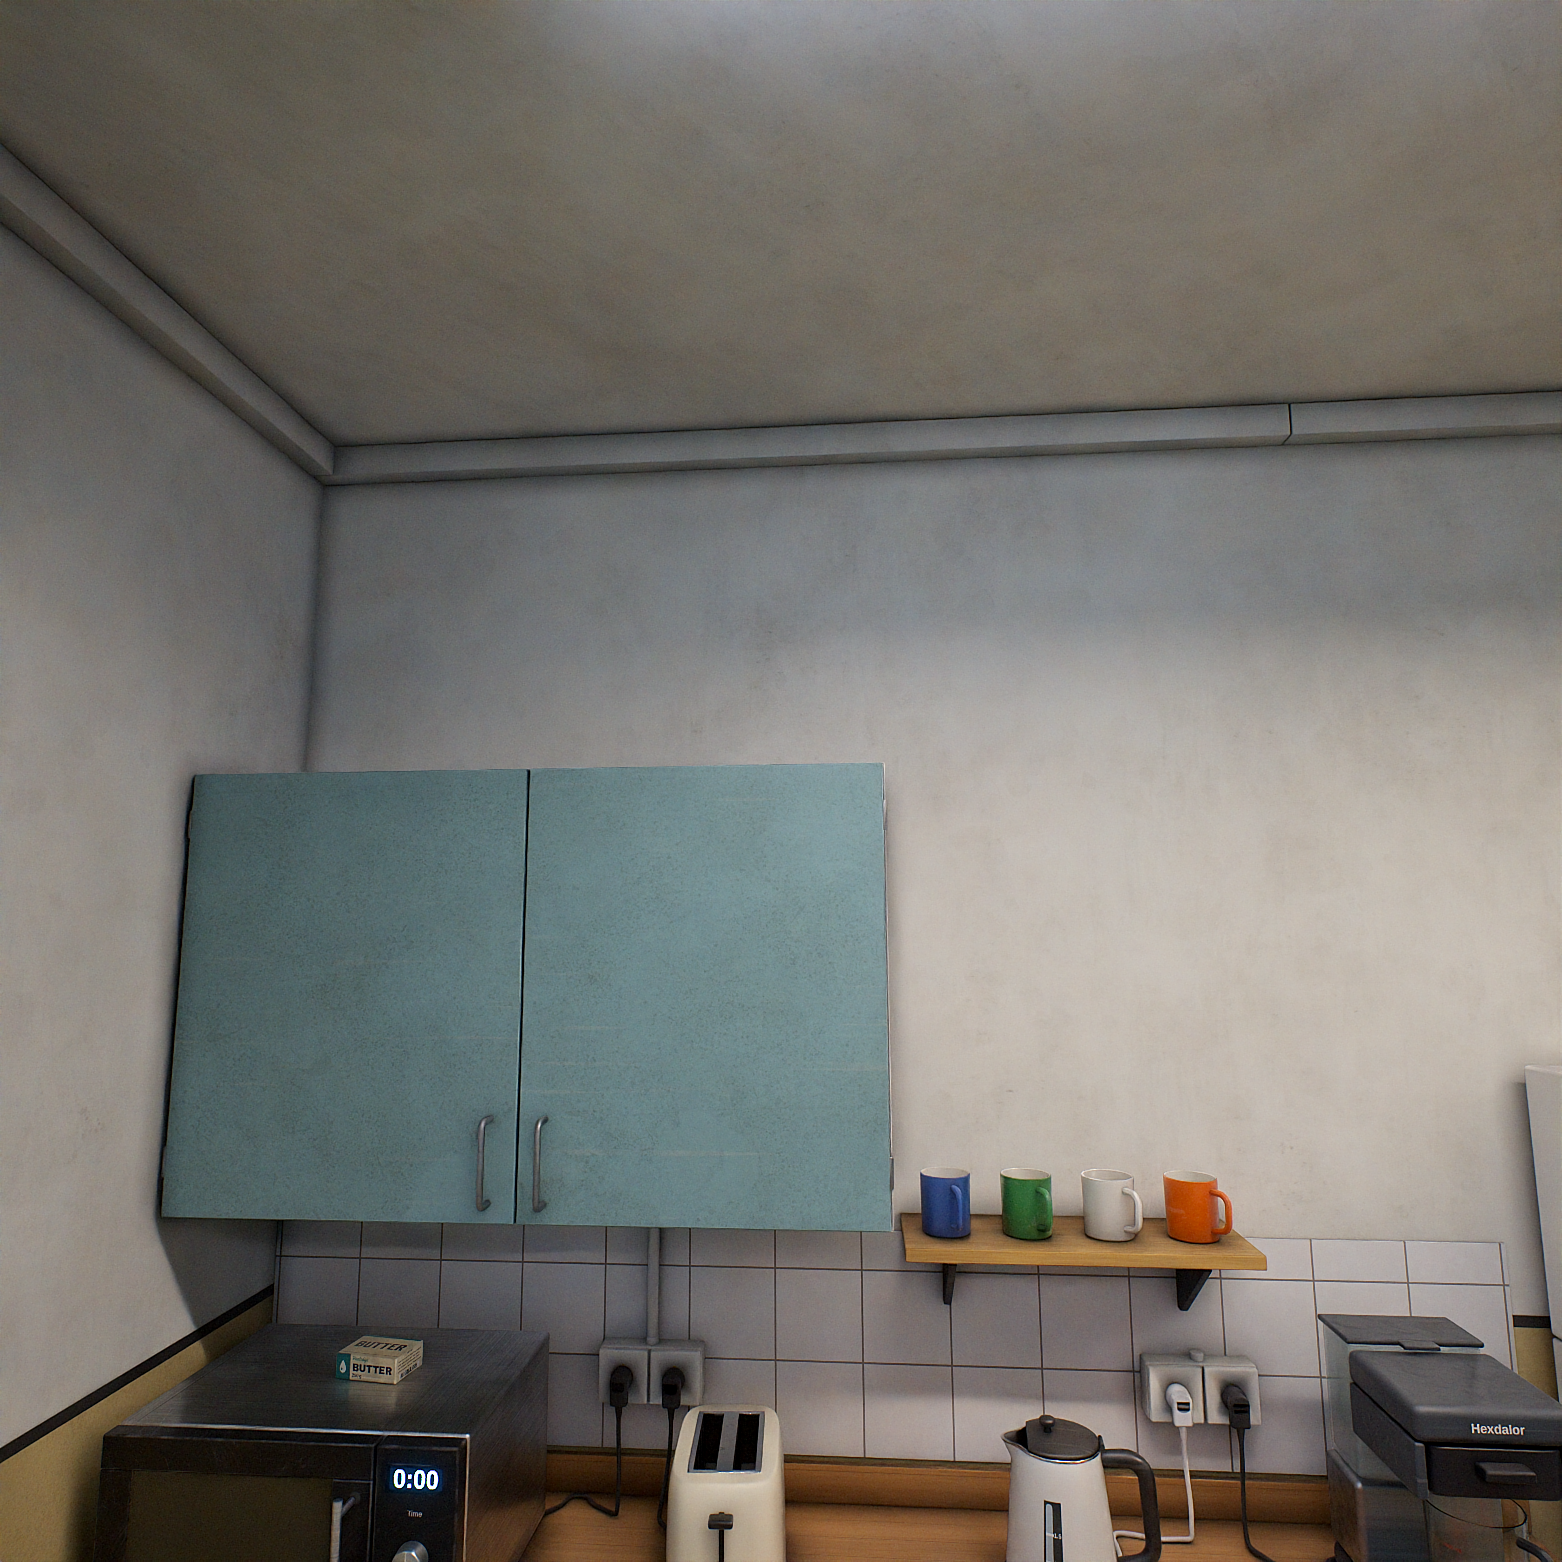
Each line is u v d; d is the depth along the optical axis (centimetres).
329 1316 183.4
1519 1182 170.4
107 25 108.5
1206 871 181.7
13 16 107.4
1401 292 155.3
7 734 129.5
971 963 183.0
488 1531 141.4
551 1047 152.5
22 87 116.5
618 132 123.4
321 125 122.1
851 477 197.8
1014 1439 151.4
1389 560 186.7
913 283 152.6
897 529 195.5
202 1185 154.0
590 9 106.9
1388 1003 176.1
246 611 180.4
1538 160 128.6
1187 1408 162.0
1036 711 188.3
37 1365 132.6
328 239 142.3
